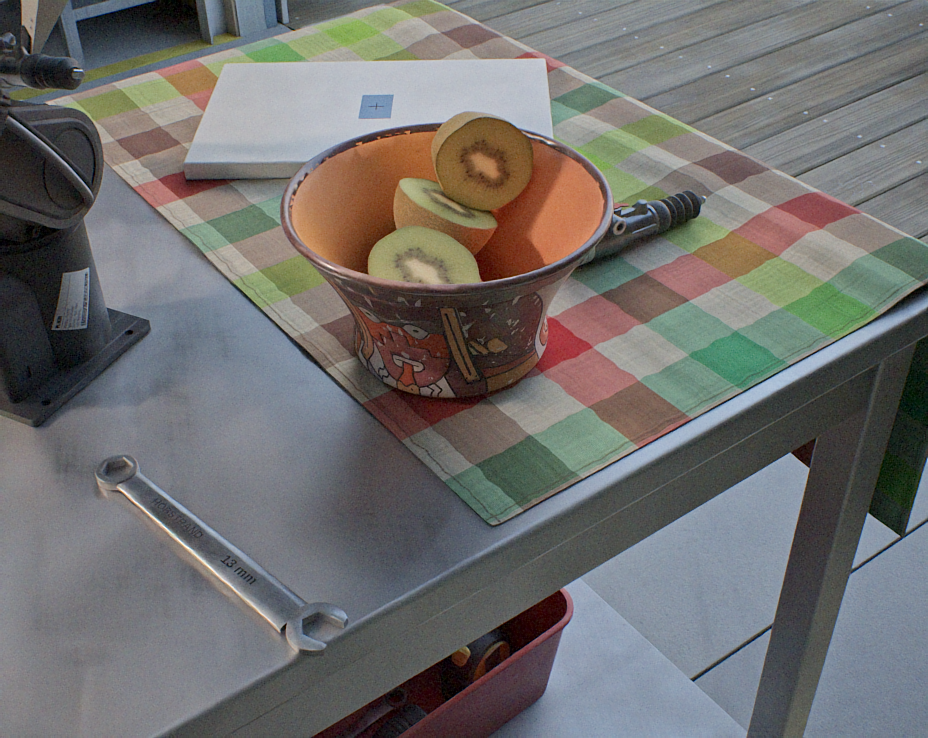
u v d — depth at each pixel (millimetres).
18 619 521
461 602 595
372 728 1097
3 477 594
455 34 1002
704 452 614
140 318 690
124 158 855
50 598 530
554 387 636
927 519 1569
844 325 672
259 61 980
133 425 623
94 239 771
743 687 1363
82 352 654
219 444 609
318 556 546
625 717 1102
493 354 609
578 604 1211
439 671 1146
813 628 897
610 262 729
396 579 533
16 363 620
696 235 751
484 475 583
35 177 566
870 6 2951
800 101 2547
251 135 847
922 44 2763
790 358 650
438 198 645
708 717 1100
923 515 1570
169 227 781
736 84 2623
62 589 534
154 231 777
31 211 572
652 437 602
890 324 674
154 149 865
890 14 2909
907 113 2488
